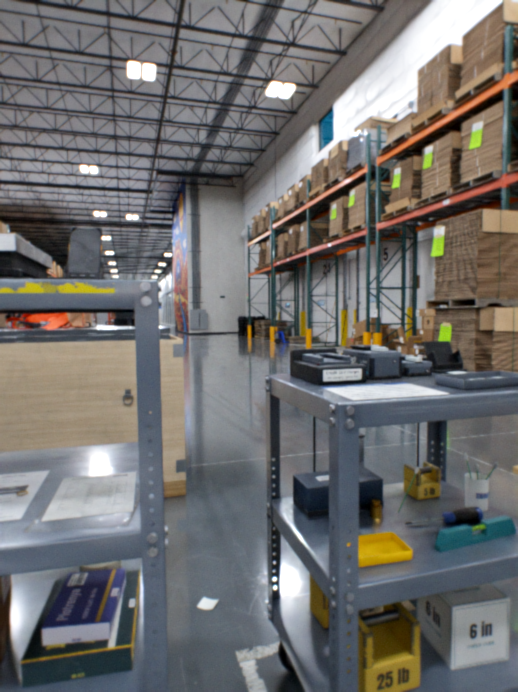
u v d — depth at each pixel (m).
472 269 5.848
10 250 0.807
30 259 0.949
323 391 0.977
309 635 1.165
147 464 0.805
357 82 13.885
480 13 9.110
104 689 0.882
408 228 10.668
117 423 2.475
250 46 14.093
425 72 8.713
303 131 18.193
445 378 1.025
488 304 6.351
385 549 1.004
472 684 1.005
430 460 1.447
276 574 1.317
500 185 6.987
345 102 14.728
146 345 0.793
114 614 0.986
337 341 14.845
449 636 1.050
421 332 9.694
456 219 6.099
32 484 1.047
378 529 1.105
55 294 0.756
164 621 0.829
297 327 18.217
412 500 1.275
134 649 0.987
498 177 7.005
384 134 11.020
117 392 2.466
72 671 0.904
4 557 0.761
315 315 17.624
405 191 9.414
